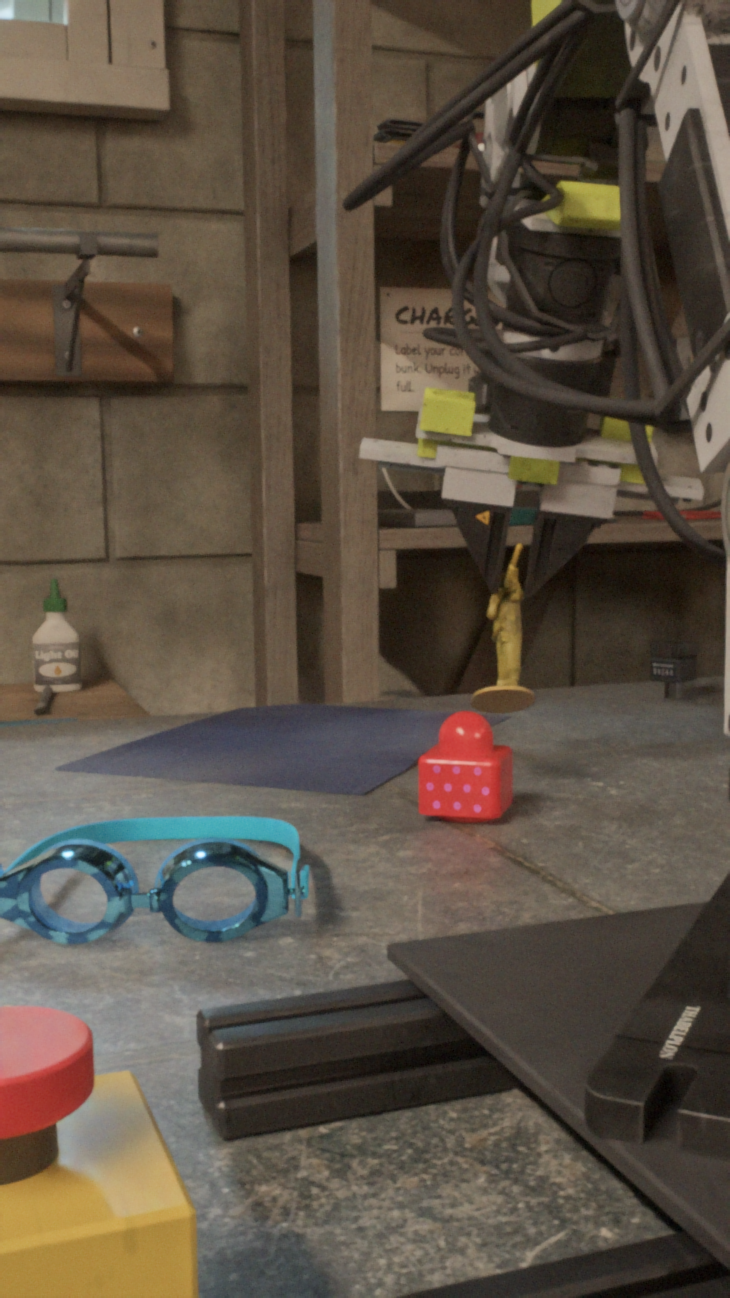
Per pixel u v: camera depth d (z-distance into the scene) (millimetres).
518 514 1396
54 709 1392
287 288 1556
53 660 1499
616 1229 350
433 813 769
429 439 800
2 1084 260
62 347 1529
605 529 1388
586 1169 381
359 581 1310
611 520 1439
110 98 1505
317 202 1316
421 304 1696
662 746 986
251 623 1673
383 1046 413
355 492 1299
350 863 692
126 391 1601
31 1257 251
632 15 484
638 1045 351
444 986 421
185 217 1601
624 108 496
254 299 1566
